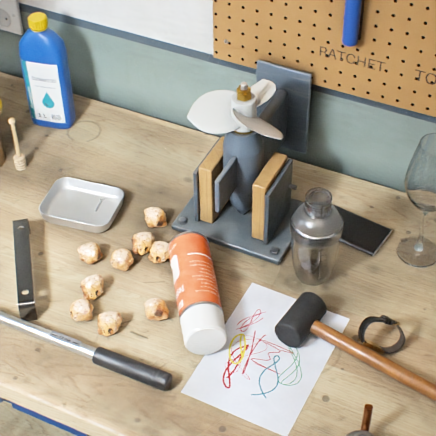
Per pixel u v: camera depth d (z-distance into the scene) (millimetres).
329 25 1526
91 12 1767
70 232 1618
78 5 1770
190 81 1766
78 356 1427
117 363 1380
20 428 2108
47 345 1442
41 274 1548
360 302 1500
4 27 1881
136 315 1484
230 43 1638
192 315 1401
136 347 1438
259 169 1535
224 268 1555
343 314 1483
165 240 1602
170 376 1370
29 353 1431
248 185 1543
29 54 1714
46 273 1550
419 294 1512
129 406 1361
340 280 1534
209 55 1706
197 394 1374
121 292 1519
